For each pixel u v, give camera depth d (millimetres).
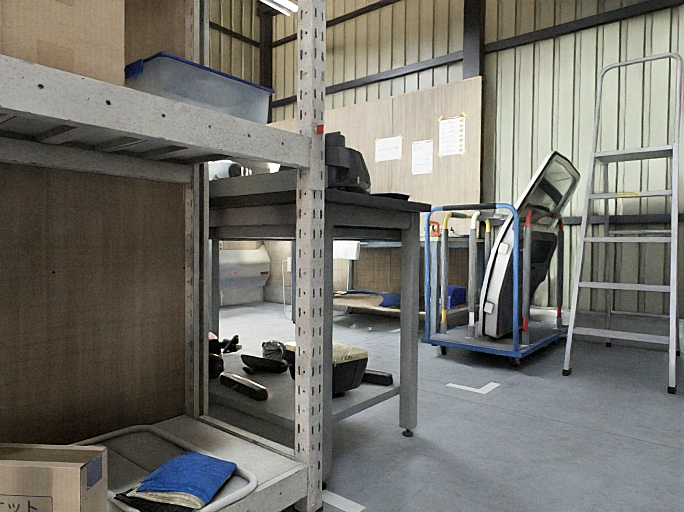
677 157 2501
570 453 1592
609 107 3480
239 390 1636
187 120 901
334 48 5147
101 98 776
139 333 1474
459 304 3847
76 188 1321
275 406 1504
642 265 3379
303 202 1189
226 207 1563
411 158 4369
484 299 2807
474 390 2273
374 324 4130
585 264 3597
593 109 3547
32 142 1150
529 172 3848
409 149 4381
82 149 1240
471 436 1726
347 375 1569
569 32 3626
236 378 1677
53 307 1282
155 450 1269
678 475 1445
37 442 1260
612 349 3211
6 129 1107
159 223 1517
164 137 865
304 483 1181
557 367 2721
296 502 1220
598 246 3545
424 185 4288
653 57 2729
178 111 885
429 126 4248
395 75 4584
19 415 1226
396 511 1236
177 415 1584
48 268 1271
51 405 1284
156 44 1495
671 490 1356
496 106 4023
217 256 2463
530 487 1365
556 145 3731
